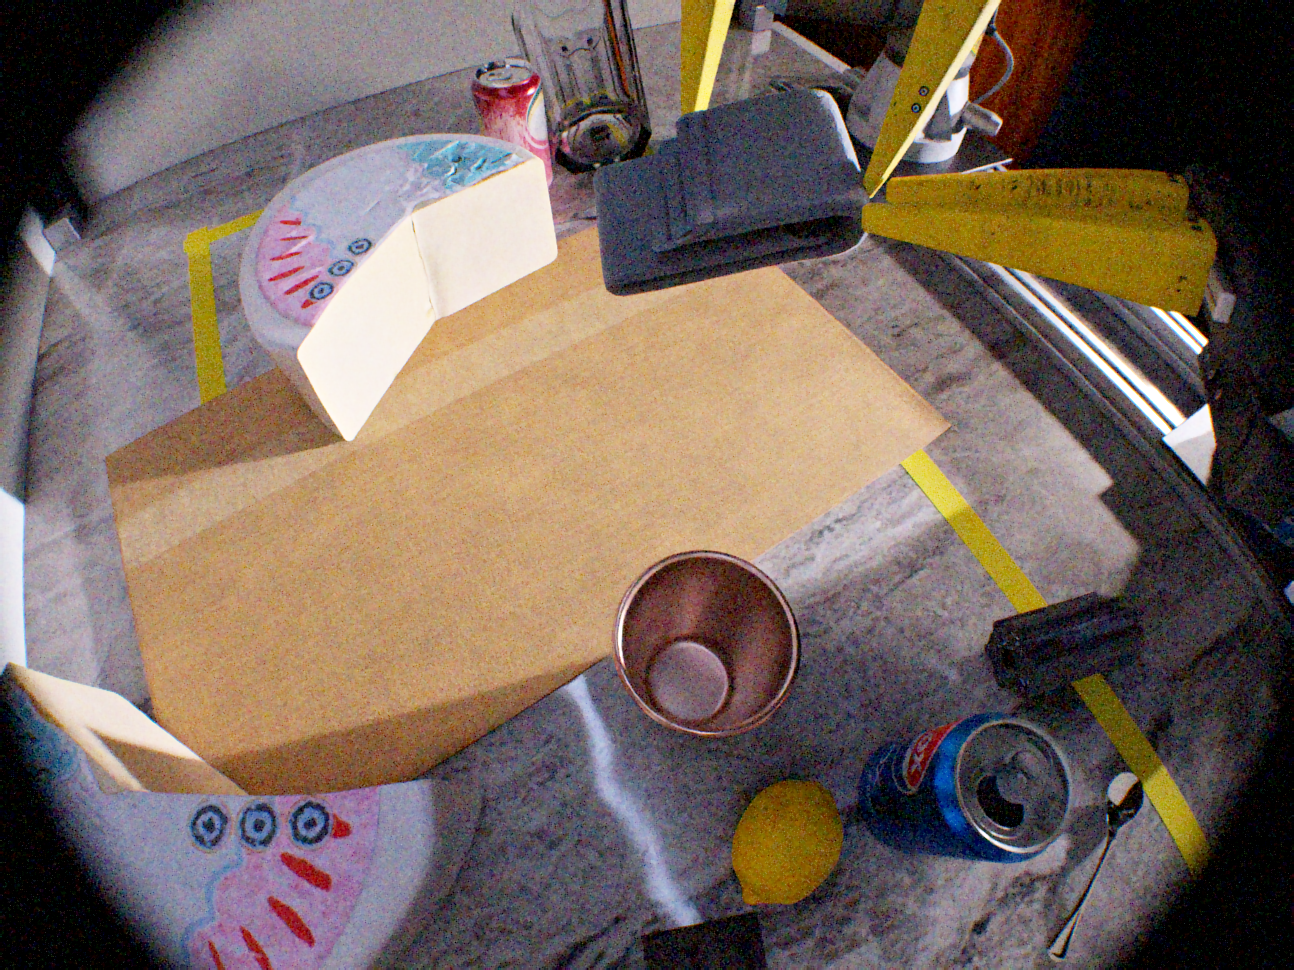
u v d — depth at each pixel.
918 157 0.579
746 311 0.514
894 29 0.511
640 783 0.336
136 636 0.371
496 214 0.467
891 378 0.479
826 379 0.478
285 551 0.400
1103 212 0.190
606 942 0.296
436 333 0.499
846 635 0.380
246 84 0.629
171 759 0.296
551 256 0.538
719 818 0.327
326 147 0.656
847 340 0.499
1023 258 0.207
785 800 0.291
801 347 0.494
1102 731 0.347
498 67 0.513
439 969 0.287
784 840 0.277
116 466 0.433
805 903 0.305
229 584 0.387
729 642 0.348
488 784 0.335
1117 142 1.747
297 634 0.371
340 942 0.210
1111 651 0.336
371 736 0.342
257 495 0.421
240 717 0.344
